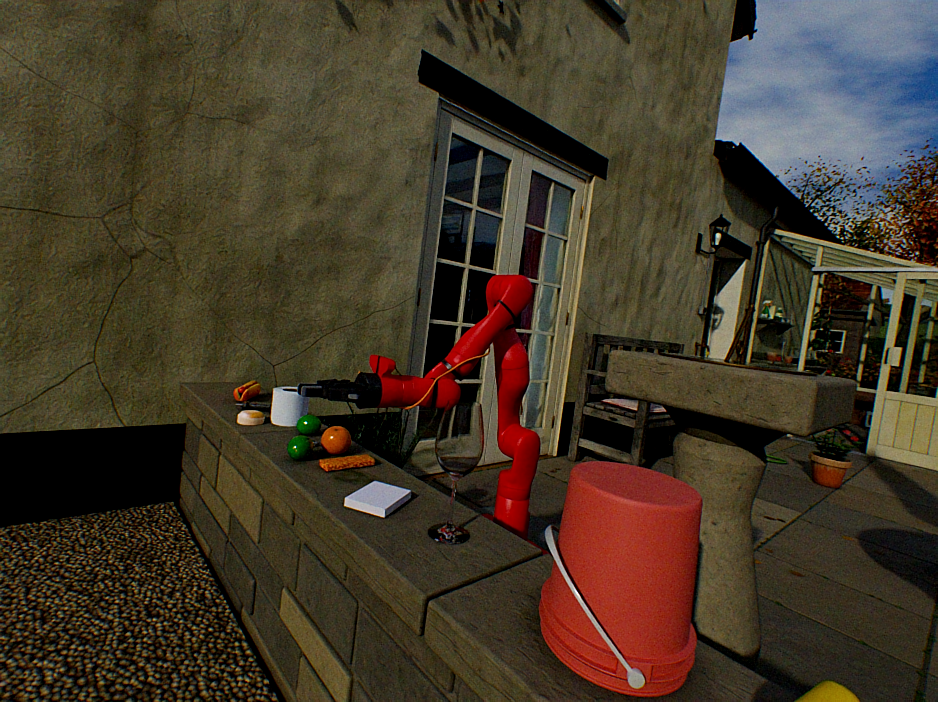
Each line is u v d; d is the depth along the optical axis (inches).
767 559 83.19
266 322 75.19
